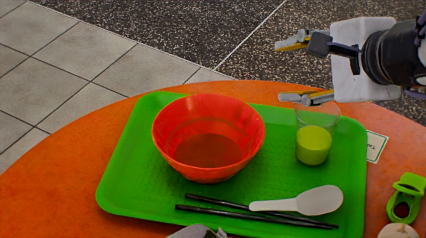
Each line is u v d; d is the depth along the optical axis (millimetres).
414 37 720
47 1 2978
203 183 1077
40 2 2971
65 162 1135
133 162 1128
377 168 1131
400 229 966
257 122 1105
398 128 1209
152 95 1236
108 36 2775
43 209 1056
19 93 2486
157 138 1080
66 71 2591
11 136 2308
